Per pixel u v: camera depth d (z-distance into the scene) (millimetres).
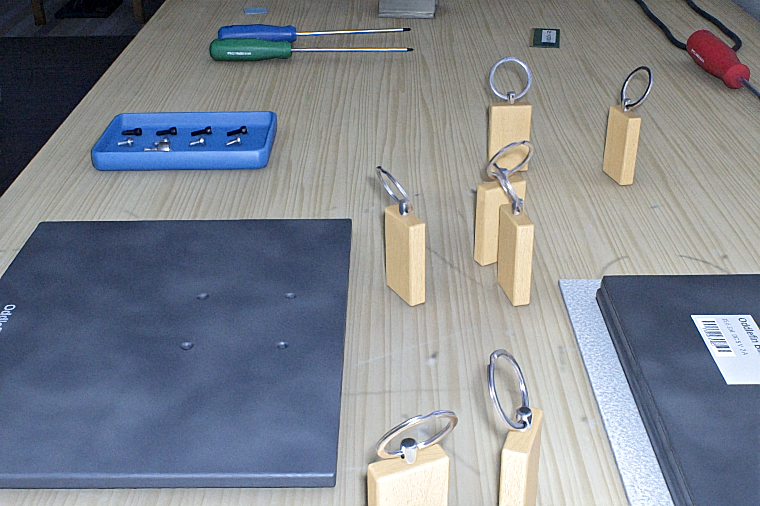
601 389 448
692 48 889
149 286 527
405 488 335
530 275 514
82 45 3933
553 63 913
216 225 593
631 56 931
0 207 643
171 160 688
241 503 389
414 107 808
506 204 521
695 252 574
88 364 461
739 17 1058
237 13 1099
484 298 530
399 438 425
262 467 394
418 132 756
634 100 817
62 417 425
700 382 425
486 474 403
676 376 430
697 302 486
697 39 884
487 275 553
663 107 801
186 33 1026
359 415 439
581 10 1091
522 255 506
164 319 496
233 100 830
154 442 409
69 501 391
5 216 631
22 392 442
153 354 468
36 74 3593
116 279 534
